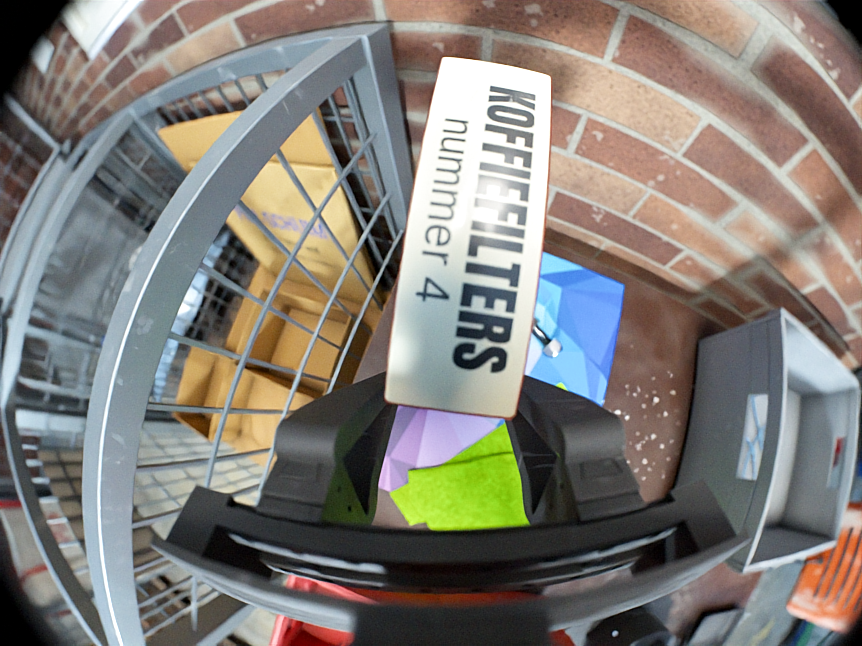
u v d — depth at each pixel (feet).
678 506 0.170
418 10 0.503
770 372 0.643
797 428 0.957
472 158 0.271
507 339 0.292
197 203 0.358
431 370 0.295
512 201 0.277
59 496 0.392
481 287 0.286
